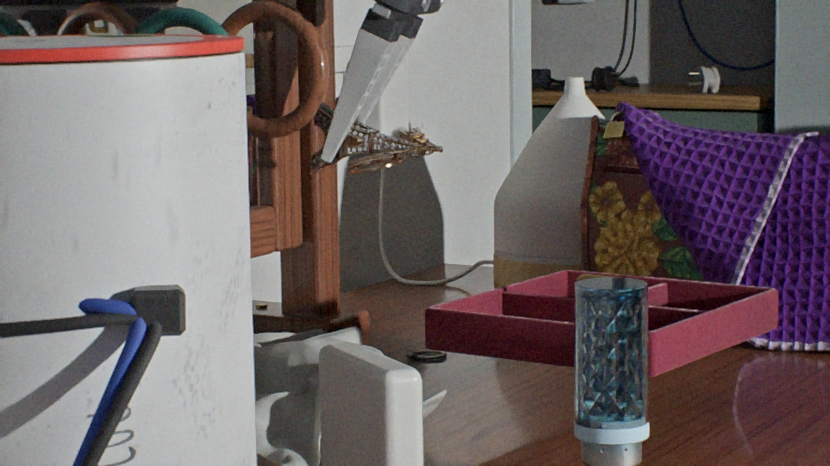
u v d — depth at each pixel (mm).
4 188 457
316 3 1155
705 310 1022
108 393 456
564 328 911
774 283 1130
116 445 472
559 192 1270
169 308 466
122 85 463
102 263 465
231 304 500
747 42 2870
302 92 1163
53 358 464
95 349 467
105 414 454
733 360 1094
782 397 998
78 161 460
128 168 466
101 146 462
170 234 476
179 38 518
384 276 1439
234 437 504
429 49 1480
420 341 1167
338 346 761
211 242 489
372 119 1354
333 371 753
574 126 1290
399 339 1174
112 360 469
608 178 1211
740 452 886
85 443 451
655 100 2686
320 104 1019
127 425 473
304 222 1175
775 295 995
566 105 1300
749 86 2824
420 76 1470
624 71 2950
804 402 986
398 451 715
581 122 1291
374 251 1424
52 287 462
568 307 990
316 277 1177
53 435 467
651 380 1045
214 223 489
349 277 1395
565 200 1267
